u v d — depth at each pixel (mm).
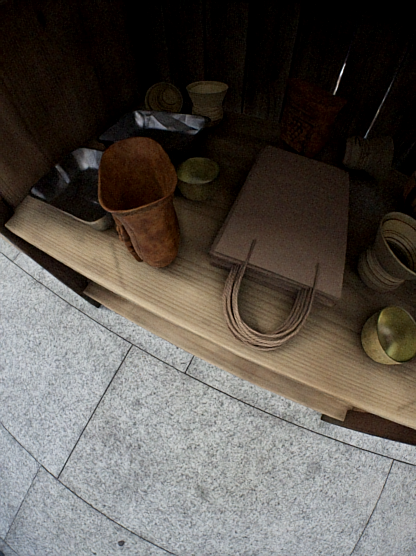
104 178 200
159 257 235
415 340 195
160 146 206
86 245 321
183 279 290
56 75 300
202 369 709
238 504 518
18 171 346
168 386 689
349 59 285
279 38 312
